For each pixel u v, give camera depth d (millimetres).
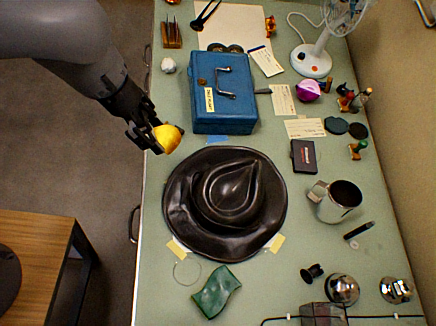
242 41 1218
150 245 846
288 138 1061
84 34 494
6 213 1022
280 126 1077
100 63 566
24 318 912
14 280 919
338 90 1163
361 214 981
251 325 802
